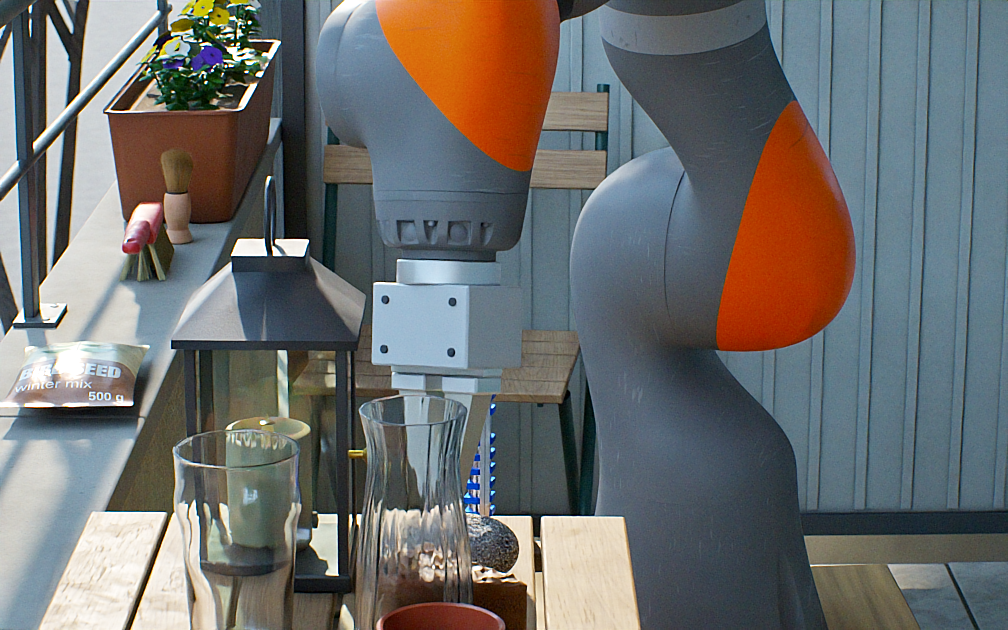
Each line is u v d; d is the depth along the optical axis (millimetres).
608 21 2047
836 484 4009
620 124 3861
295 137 3856
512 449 3993
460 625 1593
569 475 3621
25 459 2244
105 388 2355
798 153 2073
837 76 3847
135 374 2426
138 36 3509
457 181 1673
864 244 3908
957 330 3943
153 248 2872
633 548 2171
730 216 2067
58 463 2233
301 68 3829
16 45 2627
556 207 3897
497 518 2027
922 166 3878
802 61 3841
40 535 2049
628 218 2119
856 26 3827
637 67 2043
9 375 2506
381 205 1703
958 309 3934
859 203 3896
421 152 1674
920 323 3944
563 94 3674
